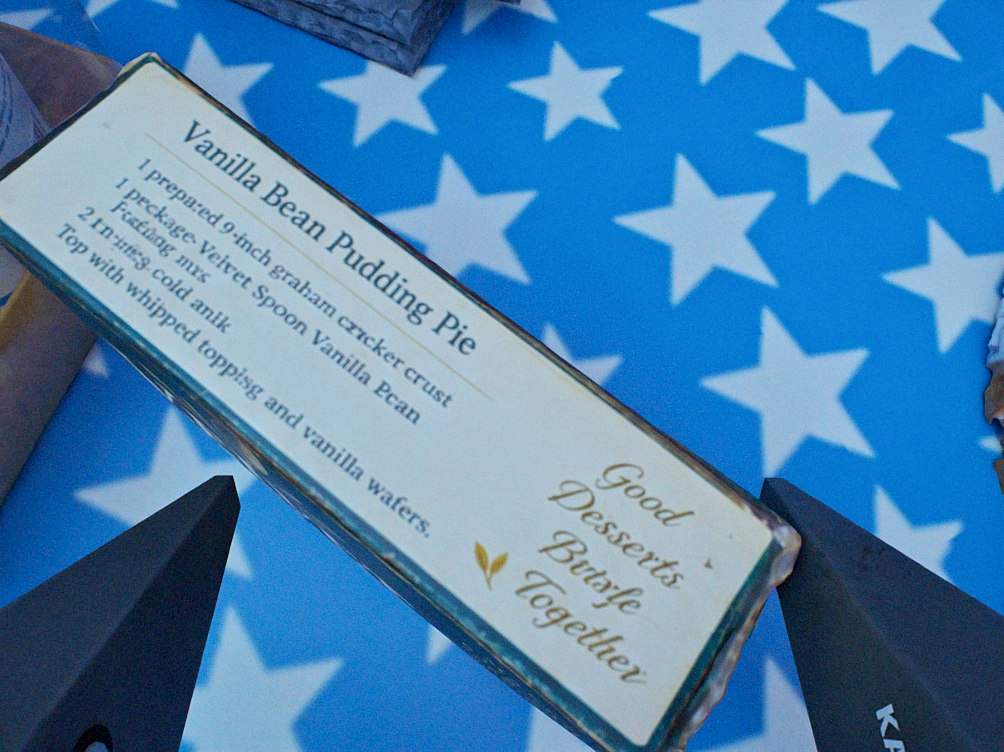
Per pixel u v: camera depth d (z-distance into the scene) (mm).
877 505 179
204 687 161
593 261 196
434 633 166
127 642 75
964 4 228
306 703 161
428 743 160
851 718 78
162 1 217
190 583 90
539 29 219
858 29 223
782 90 215
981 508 180
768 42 220
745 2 225
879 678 72
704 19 222
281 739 159
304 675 163
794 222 202
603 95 212
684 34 220
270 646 164
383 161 203
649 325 191
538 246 197
